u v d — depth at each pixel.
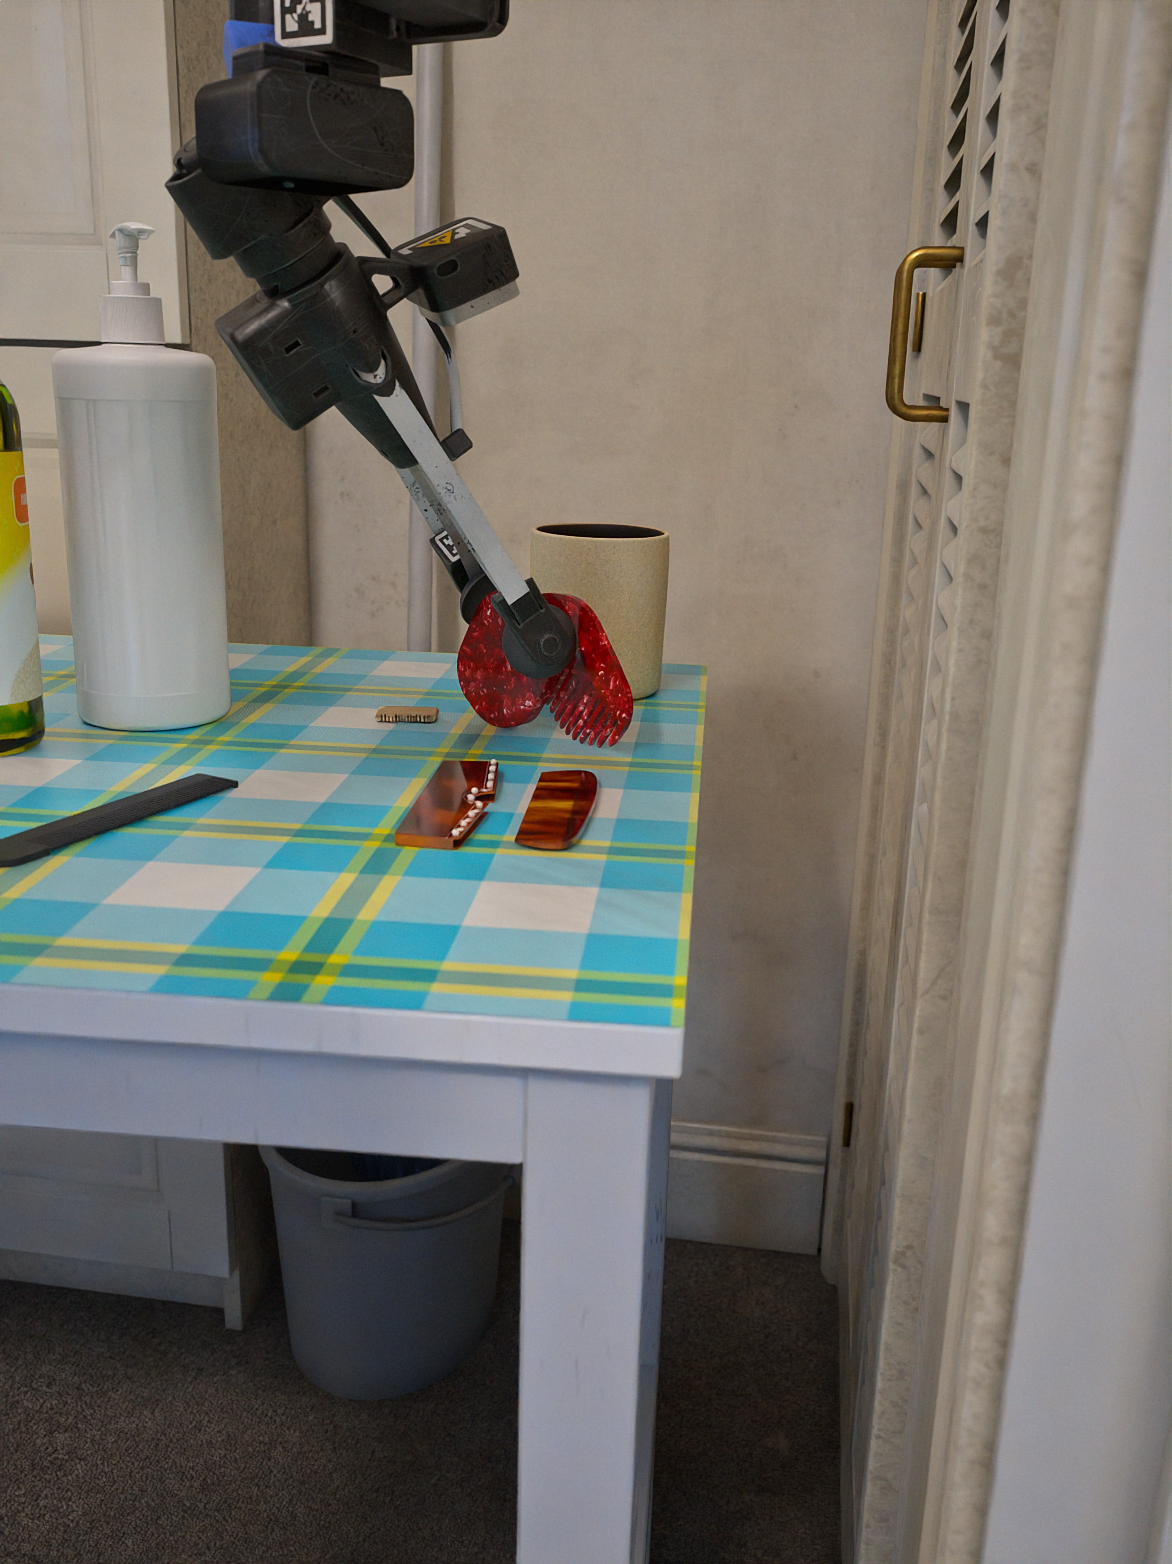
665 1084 1.011
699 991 1.533
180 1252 1.392
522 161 1.329
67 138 1.122
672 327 1.349
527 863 0.579
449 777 0.675
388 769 0.706
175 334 1.143
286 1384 1.359
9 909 0.516
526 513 1.420
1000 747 0.435
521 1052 0.446
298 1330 1.357
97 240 1.138
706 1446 1.297
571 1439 0.498
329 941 0.496
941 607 0.908
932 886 0.651
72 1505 1.209
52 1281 1.491
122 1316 1.448
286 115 0.539
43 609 1.231
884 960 1.240
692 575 1.411
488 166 1.335
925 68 1.213
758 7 1.263
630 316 1.352
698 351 1.351
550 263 1.351
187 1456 1.267
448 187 1.346
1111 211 0.354
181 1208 1.378
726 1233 1.589
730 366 1.350
